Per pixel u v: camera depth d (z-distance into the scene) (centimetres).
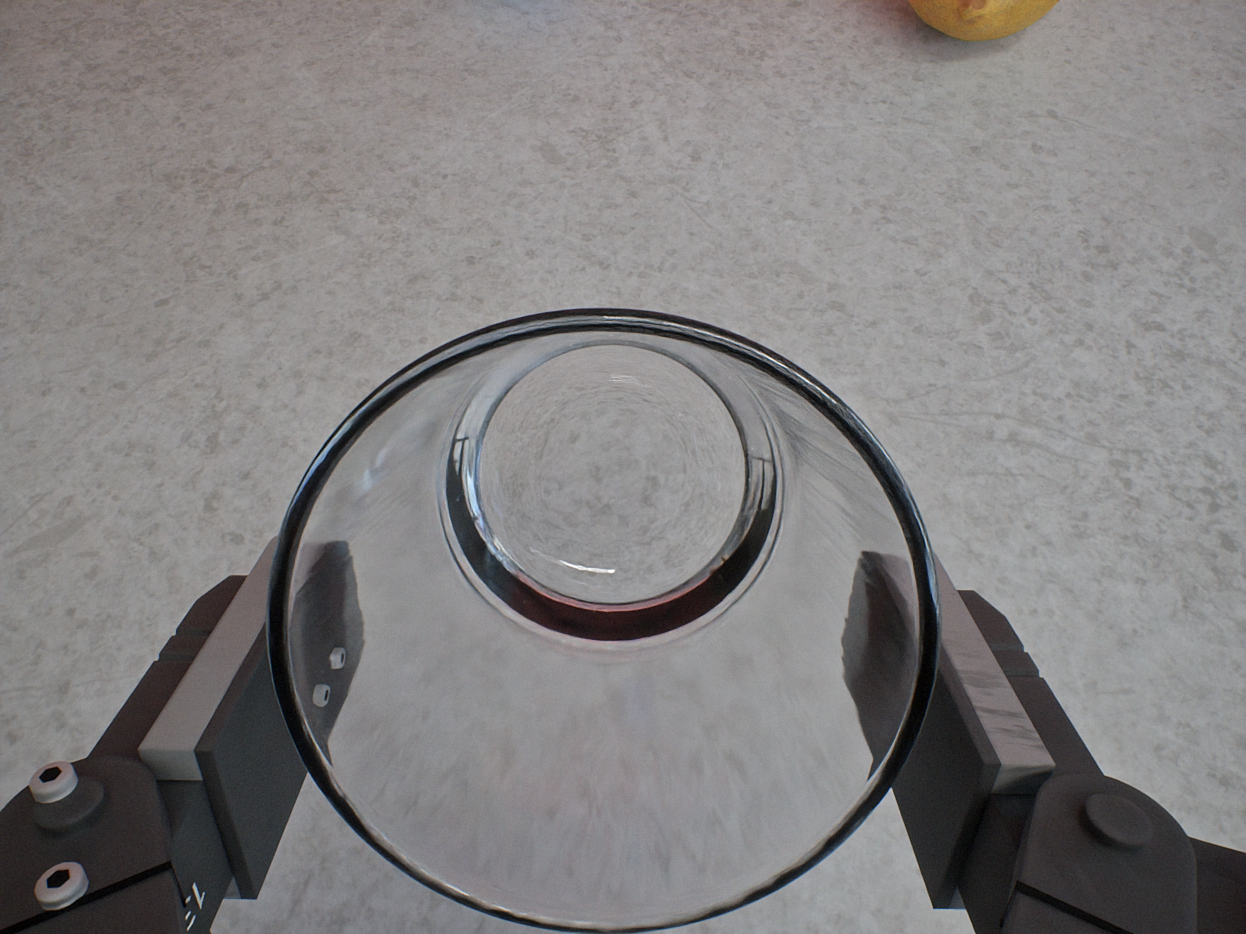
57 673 22.2
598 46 36.4
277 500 24.9
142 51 36.2
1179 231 30.6
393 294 29.1
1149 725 21.5
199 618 9.7
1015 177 32.1
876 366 27.4
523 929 19.2
